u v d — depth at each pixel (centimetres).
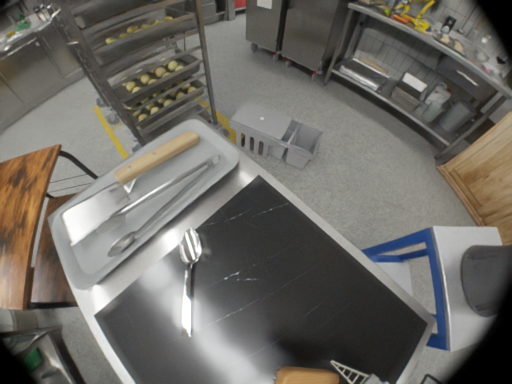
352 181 138.6
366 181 138.6
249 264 31.8
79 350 76.8
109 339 24.2
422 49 147.0
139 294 28.6
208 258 32.2
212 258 32.3
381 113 183.0
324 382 17.0
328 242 33.7
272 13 176.1
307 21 157.0
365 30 179.4
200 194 36.8
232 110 178.2
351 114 179.4
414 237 53.8
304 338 25.4
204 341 25.3
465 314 32.4
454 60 95.9
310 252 32.8
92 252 31.5
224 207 37.3
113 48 62.9
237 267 31.5
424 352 74.6
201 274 30.8
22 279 35.7
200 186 39.3
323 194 132.8
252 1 181.1
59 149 60.3
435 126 144.3
